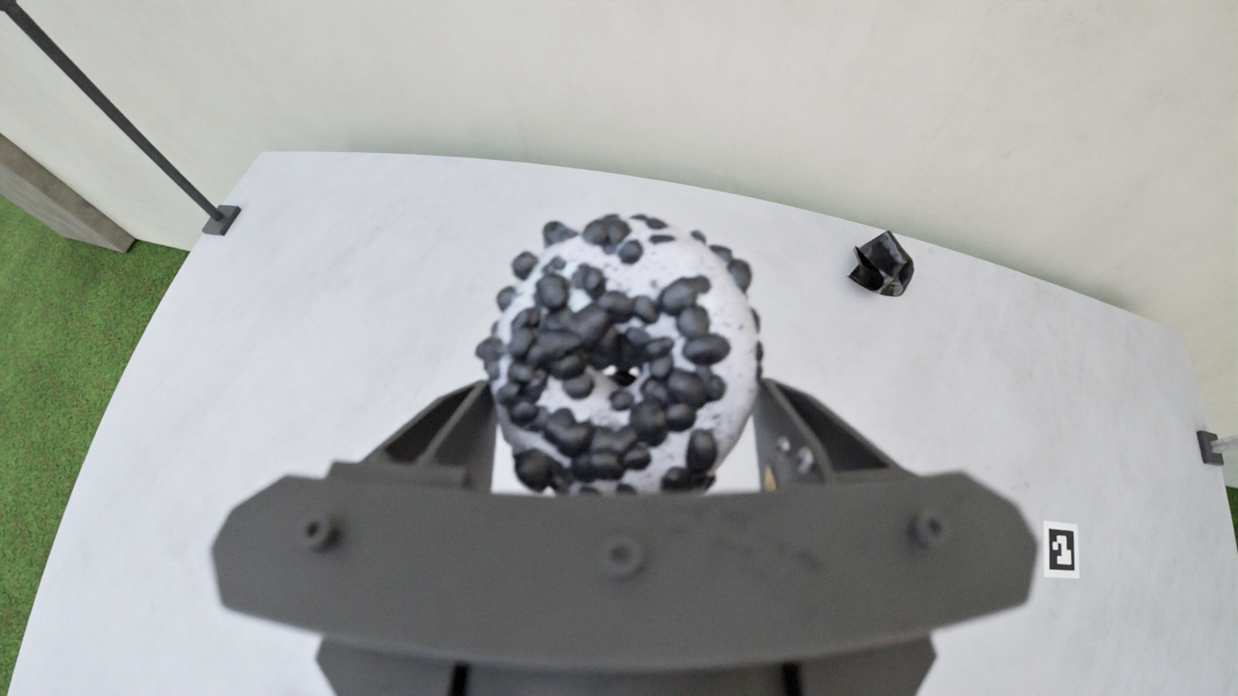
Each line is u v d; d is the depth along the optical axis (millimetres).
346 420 445
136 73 624
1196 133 317
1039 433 452
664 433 101
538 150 737
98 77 633
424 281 522
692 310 102
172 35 536
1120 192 441
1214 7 209
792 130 579
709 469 101
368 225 561
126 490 385
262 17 512
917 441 450
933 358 494
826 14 411
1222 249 418
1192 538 378
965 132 480
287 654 335
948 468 436
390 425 445
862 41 426
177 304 504
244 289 516
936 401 470
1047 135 429
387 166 611
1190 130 318
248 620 344
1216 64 247
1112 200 458
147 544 362
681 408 101
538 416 103
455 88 633
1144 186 413
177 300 507
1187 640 319
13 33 488
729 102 565
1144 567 369
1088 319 531
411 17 514
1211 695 282
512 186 589
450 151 777
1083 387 481
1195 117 303
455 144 757
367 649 59
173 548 365
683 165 699
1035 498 417
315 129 764
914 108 480
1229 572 349
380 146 791
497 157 772
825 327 507
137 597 334
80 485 379
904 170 575
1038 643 345
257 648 333
